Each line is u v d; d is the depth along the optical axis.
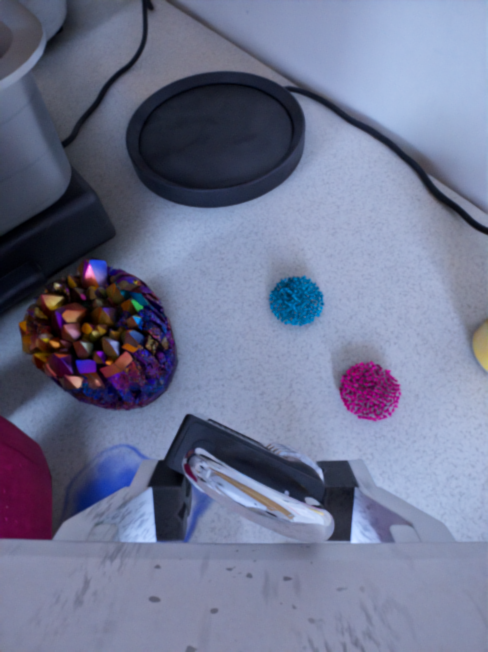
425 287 0.337
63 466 0.291
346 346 0.318
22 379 0.323
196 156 0.398
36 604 0.065
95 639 0.060
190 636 0.060
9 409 0.312
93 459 0.292
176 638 0.060
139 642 0.059
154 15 0.551
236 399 0.305
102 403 0.271
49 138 0.260
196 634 0.061
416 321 0.324
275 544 0.080
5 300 0.308
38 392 0.317
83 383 0.244
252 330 0.329
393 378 0.298
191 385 0.312
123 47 0.520
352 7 0.369
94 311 0.256
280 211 0.382
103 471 0.287
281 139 0.402
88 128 0.452
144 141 0.413
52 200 0.288
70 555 0.076
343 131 0.424
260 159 0.391
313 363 0.314
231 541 0.263
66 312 0.246
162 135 0.415
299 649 0.058
